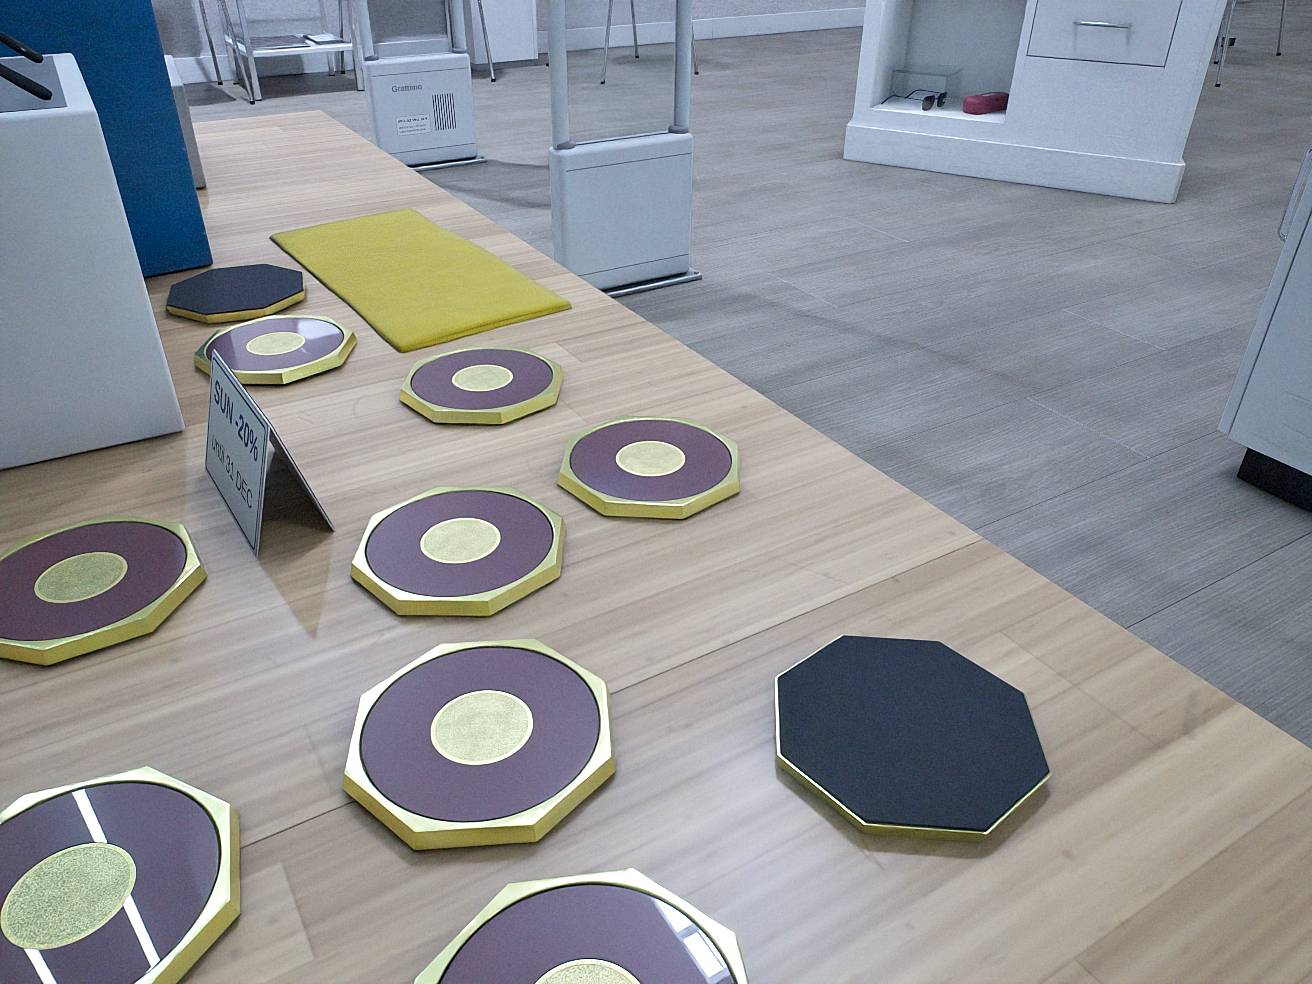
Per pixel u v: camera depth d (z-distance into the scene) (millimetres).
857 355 1777
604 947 294
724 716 387
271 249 859
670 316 1928
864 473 544
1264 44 5030
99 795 342
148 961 290
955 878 326
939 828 334
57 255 503
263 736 377
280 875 325
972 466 1447
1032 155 2713
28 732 378
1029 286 2077
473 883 323
